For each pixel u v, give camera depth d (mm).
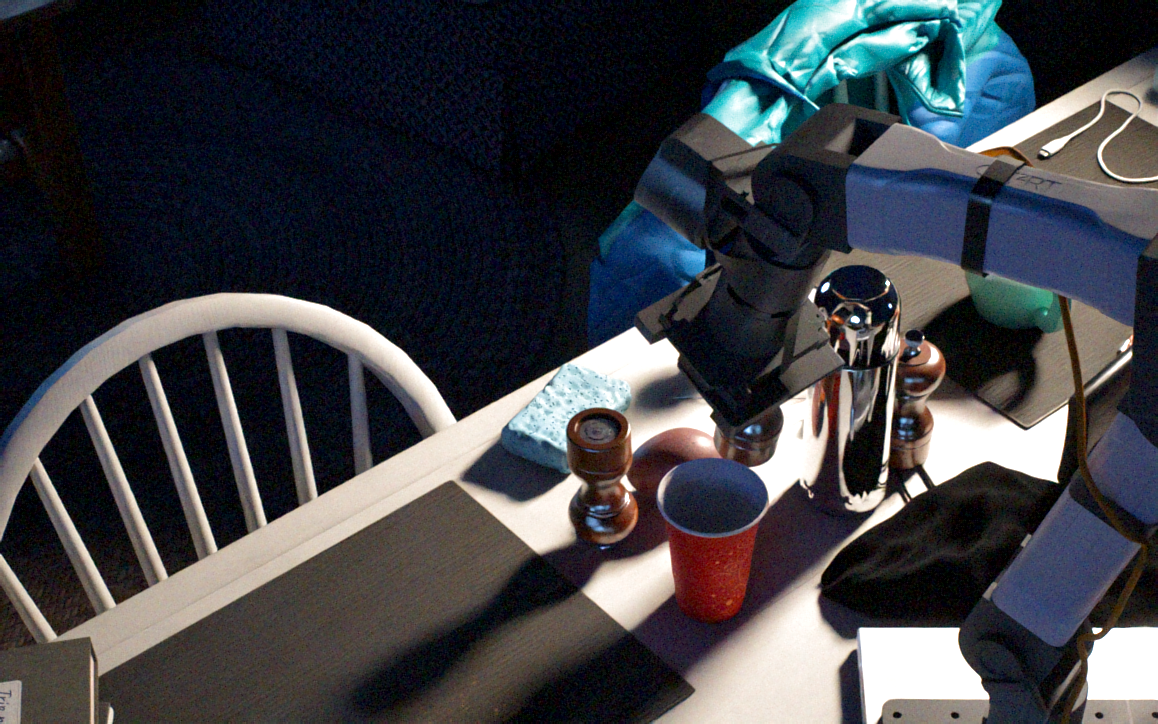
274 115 3374
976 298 1633
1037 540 1124
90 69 3535
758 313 1166
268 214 3128
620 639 1378
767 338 1190
